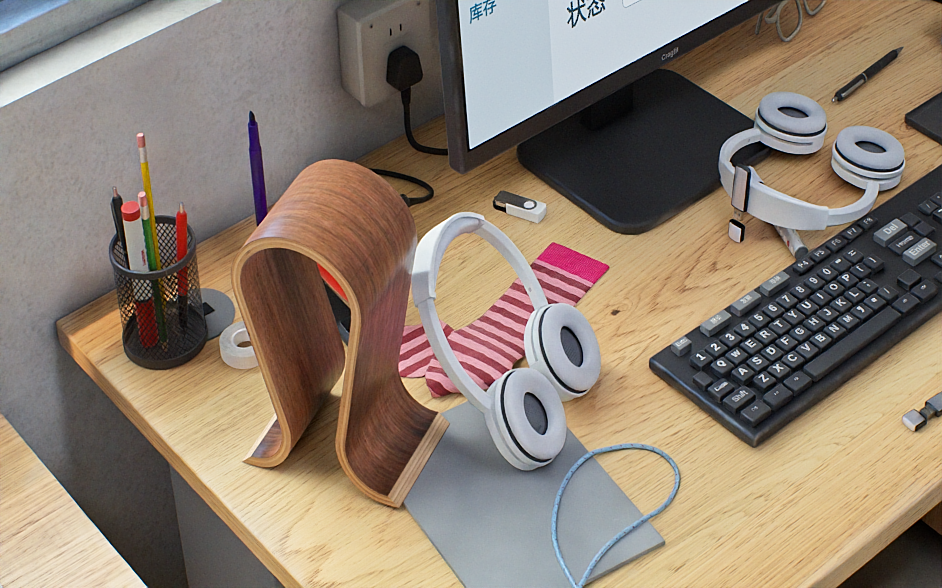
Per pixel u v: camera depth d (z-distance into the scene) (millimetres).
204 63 1815
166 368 1755
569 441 1663
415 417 1674
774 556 1559
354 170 1569
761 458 1646
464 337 1761
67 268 1803
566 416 1694
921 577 2564
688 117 2015
